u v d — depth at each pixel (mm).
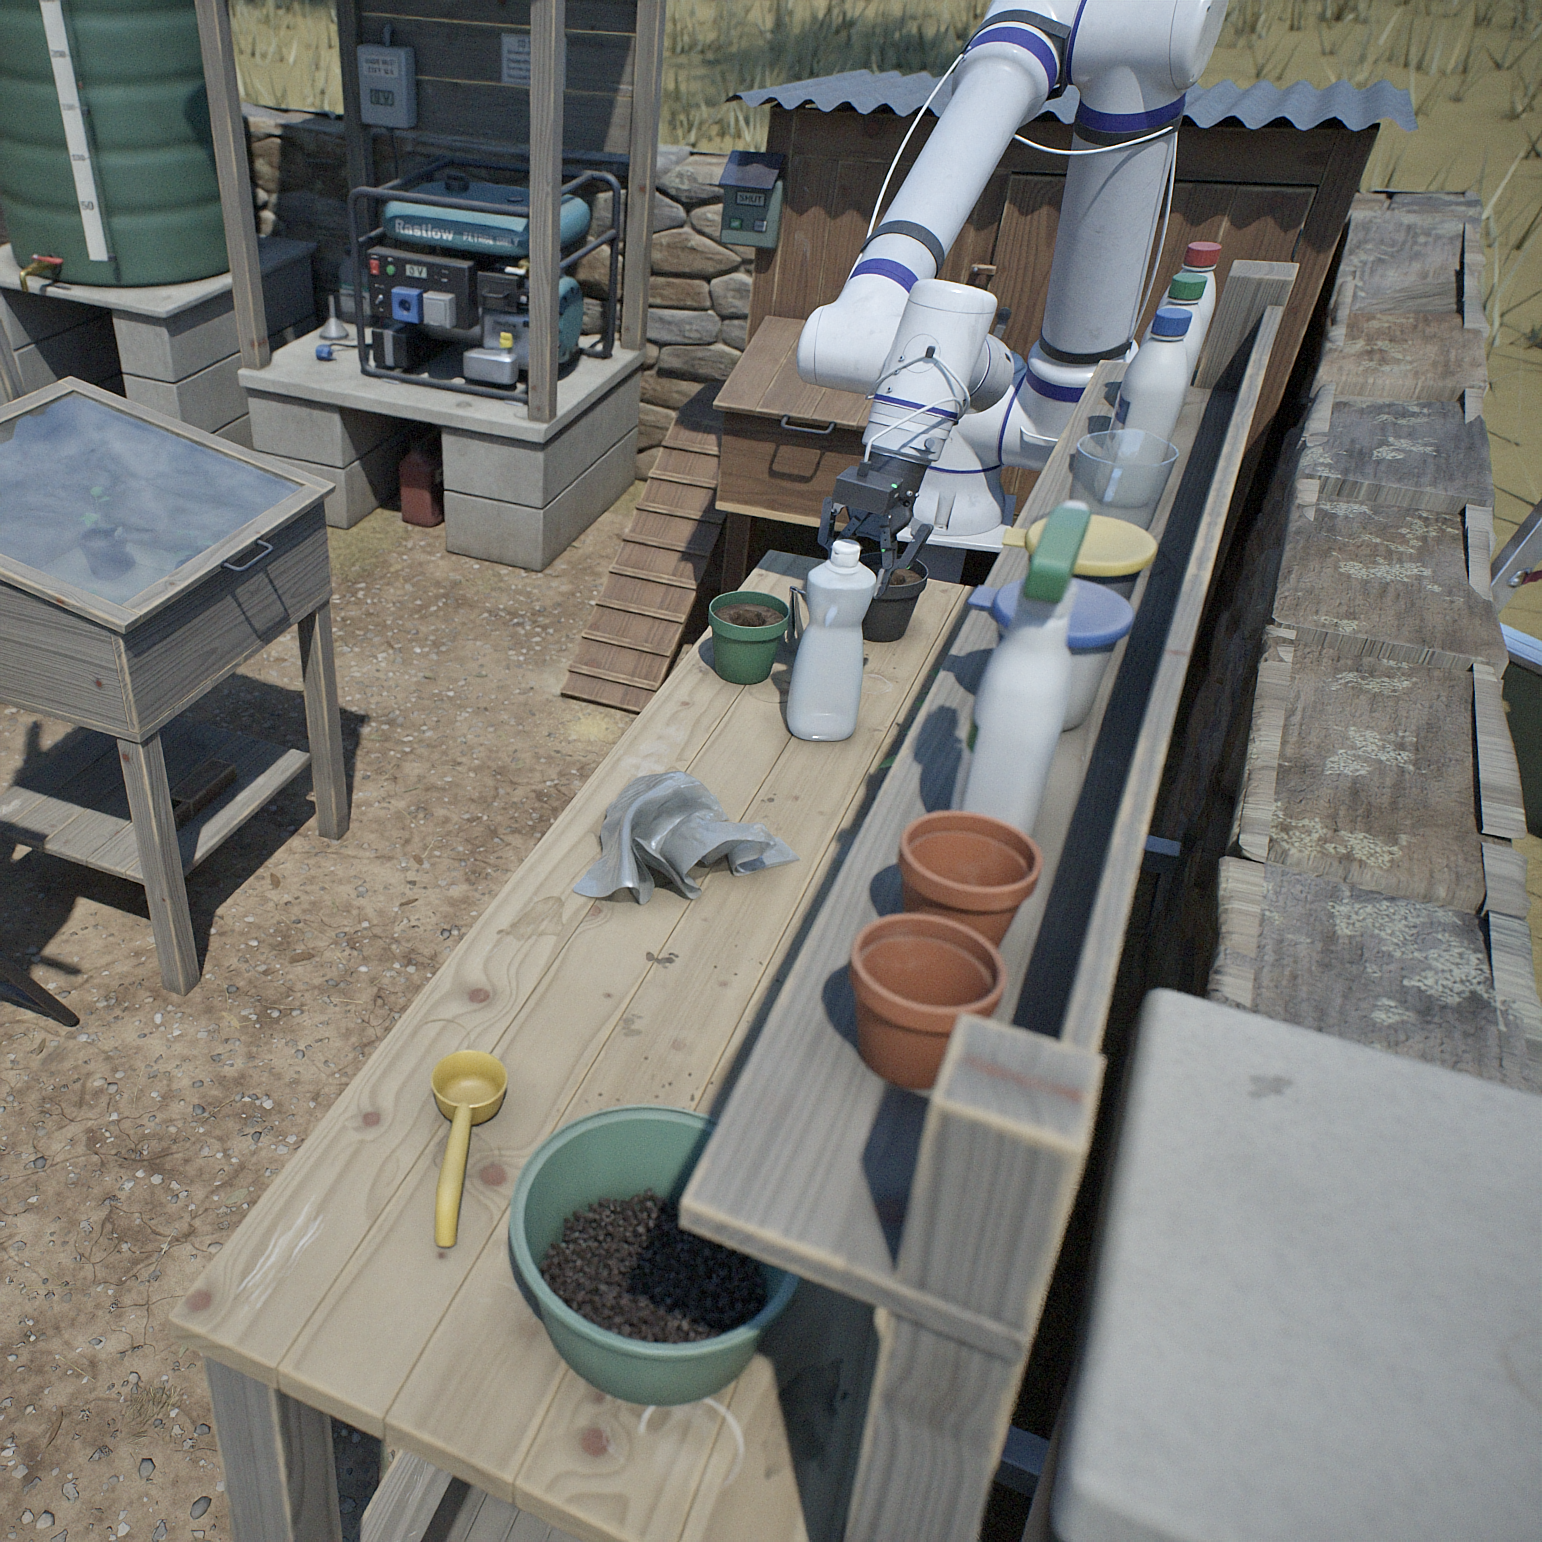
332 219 4804
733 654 1991
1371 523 2235
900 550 4336
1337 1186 874
